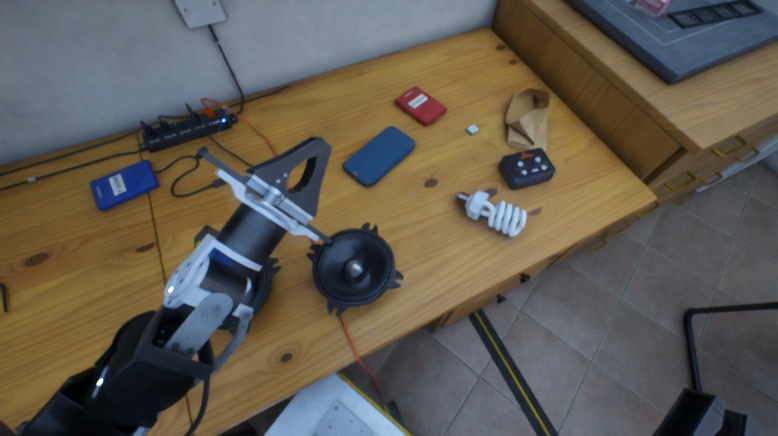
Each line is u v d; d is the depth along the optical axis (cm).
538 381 125.2
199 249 33.8
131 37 66.4
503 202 68.3
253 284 57.9
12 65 61.9
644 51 76.4
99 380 30.6
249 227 34.1
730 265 151.2
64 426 29.4
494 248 69.5
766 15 84.3
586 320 136.7
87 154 76.3
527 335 132.9
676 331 136.2
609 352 131.2
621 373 127.8
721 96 74.0
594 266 148.1
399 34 94.4
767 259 153.5
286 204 37.5
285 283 64.2
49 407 29.4
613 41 81.9
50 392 54.3
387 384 122.6
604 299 141.2
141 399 30.2
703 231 159.0
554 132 85.6
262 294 56.1
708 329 137.2
